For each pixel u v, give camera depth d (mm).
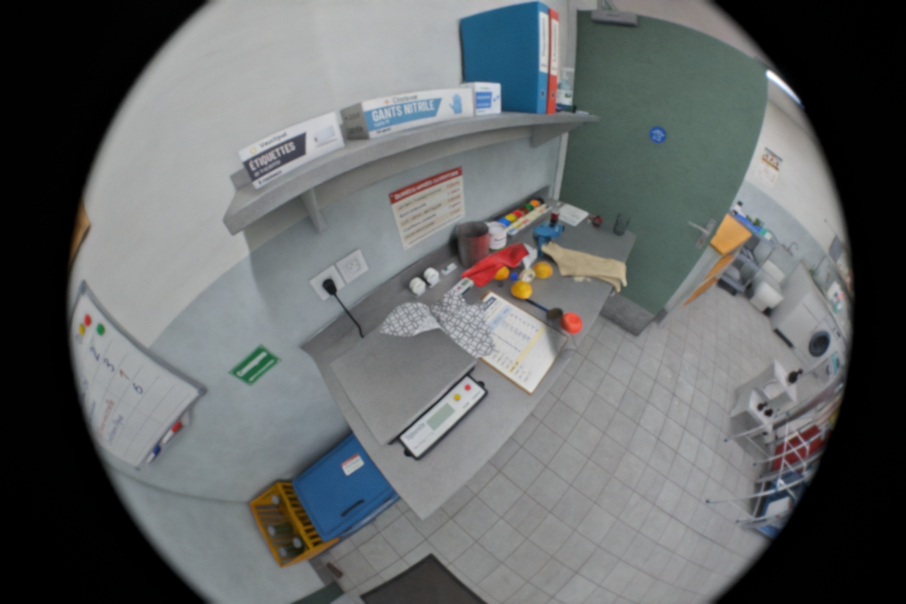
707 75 306
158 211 173
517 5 236
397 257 734
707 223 743
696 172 657
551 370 575
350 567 680
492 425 498
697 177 666
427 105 298
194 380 346
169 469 261
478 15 300
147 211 151
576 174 1199
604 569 572
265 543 504
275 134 189
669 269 1067
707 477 715
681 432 990
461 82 497
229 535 363
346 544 781
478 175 786
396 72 373
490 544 803
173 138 134
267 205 191
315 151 244
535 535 808
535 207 1087
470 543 815
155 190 150
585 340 1586
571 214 1104
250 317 441
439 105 310
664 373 1298
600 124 886
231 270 359
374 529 865
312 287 554
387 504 832
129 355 164
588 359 1482
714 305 1609
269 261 426
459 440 480
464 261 841
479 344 642
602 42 543
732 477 612
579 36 586
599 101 798
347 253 587
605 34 499
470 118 348
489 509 941
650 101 614
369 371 536
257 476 648
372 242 631
